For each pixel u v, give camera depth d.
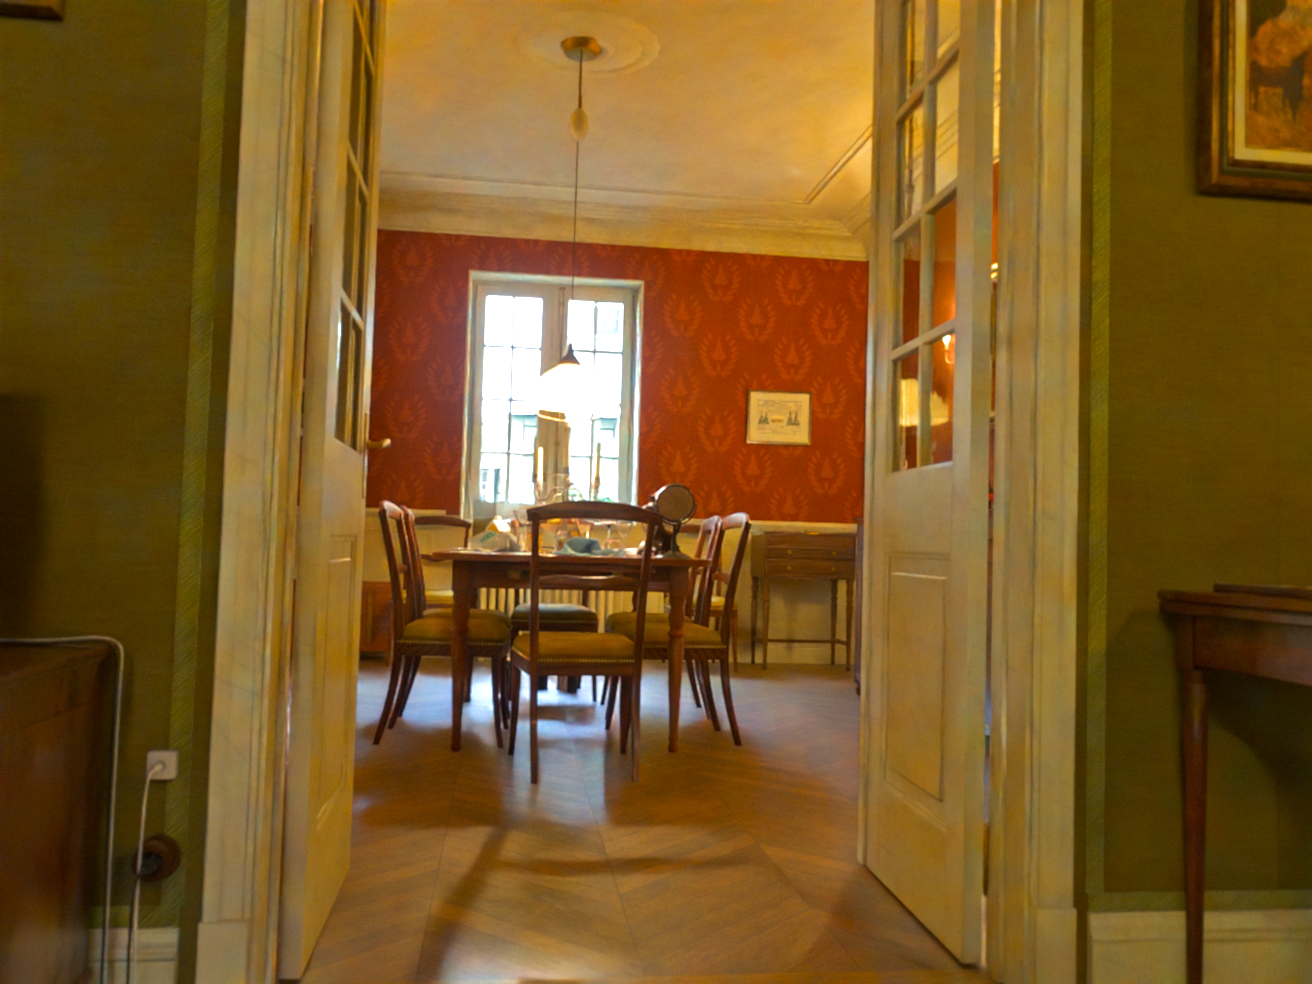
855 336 7.781
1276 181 2.074
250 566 1.822
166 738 1.801
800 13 4.606
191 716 1.806
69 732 1.618
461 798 3.380
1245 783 2.055
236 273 1.827
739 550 4.414
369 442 2.605
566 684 5.887
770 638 7.598
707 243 7.641
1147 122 2.090
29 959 1.507
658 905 2.437
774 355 7.694
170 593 1.813
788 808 3.377
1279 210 2.119
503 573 4.155
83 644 1.722
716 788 3.624
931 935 2.299
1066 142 2.045
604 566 4.051
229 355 1.825
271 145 1.857
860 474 7.739
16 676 1.399
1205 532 2.068
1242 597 1.782
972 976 2.083
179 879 1.792
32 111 1.818
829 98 5.468
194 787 1.804
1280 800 2.063
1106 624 2.032
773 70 5.165
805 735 4.696
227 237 1.851
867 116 5.681
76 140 1.825
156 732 1.800
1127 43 2.092
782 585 7.627
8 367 1.795
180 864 1.793
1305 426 2.106
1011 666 2.069
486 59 5.139
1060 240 2.042
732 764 4.028
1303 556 2.093
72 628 1.790
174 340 1.832
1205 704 1.956
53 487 1.795
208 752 1.809
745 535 4.419
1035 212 2.051
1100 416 2.047
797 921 2.360
